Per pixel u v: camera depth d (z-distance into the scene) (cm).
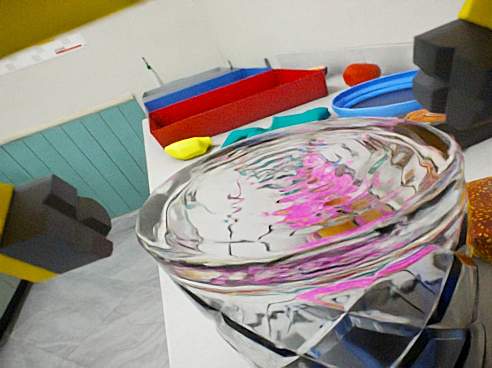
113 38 178.9
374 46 67.7
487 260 20.3
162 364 121.7
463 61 5.4
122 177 215.4
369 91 57.8
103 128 198.5
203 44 191.0
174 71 194.0
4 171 196.3
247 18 124.3
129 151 208.7
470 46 5.5
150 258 189.1
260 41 125.8
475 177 29.2
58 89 183.9
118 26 176.9
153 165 62.3
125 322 147.8
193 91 113.9
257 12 113.2
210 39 190.7
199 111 89.7
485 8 5.6
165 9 178.5
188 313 25.0
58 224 6.0
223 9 142.8
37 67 176.7
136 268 184.2
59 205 6.4
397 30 61.9
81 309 166.0
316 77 66.0
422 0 53.5
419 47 6.2
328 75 87.1
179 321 24.5
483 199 22.2
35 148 194.5
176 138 65.6
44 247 5.9
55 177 6.7
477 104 5.8
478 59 5.2
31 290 197.4
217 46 188.3
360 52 72.7
